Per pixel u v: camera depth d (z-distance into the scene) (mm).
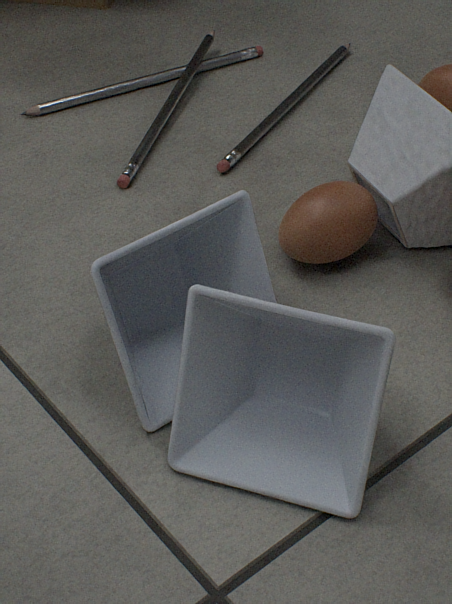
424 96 529
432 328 514
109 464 447
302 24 758
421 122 525
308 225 523
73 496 434
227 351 443
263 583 403
